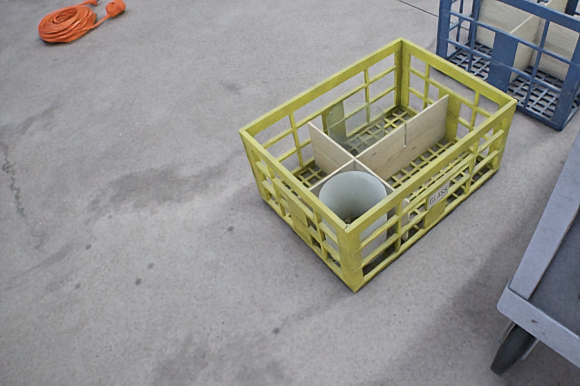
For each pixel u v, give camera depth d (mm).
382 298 751
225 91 1141
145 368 693
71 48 1372
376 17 1323
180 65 1238
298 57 1213
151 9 1488
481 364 667
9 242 876
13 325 752
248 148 773
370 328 718
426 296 747
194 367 692
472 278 762
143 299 775
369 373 672
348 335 713
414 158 934
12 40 1459
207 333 728
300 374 677
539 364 658
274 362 692
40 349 720
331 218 629
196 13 1433
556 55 857
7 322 756
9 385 681
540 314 480
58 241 869
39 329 745
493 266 773
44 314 764
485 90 798
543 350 671
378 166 853
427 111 860
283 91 1121
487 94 800
